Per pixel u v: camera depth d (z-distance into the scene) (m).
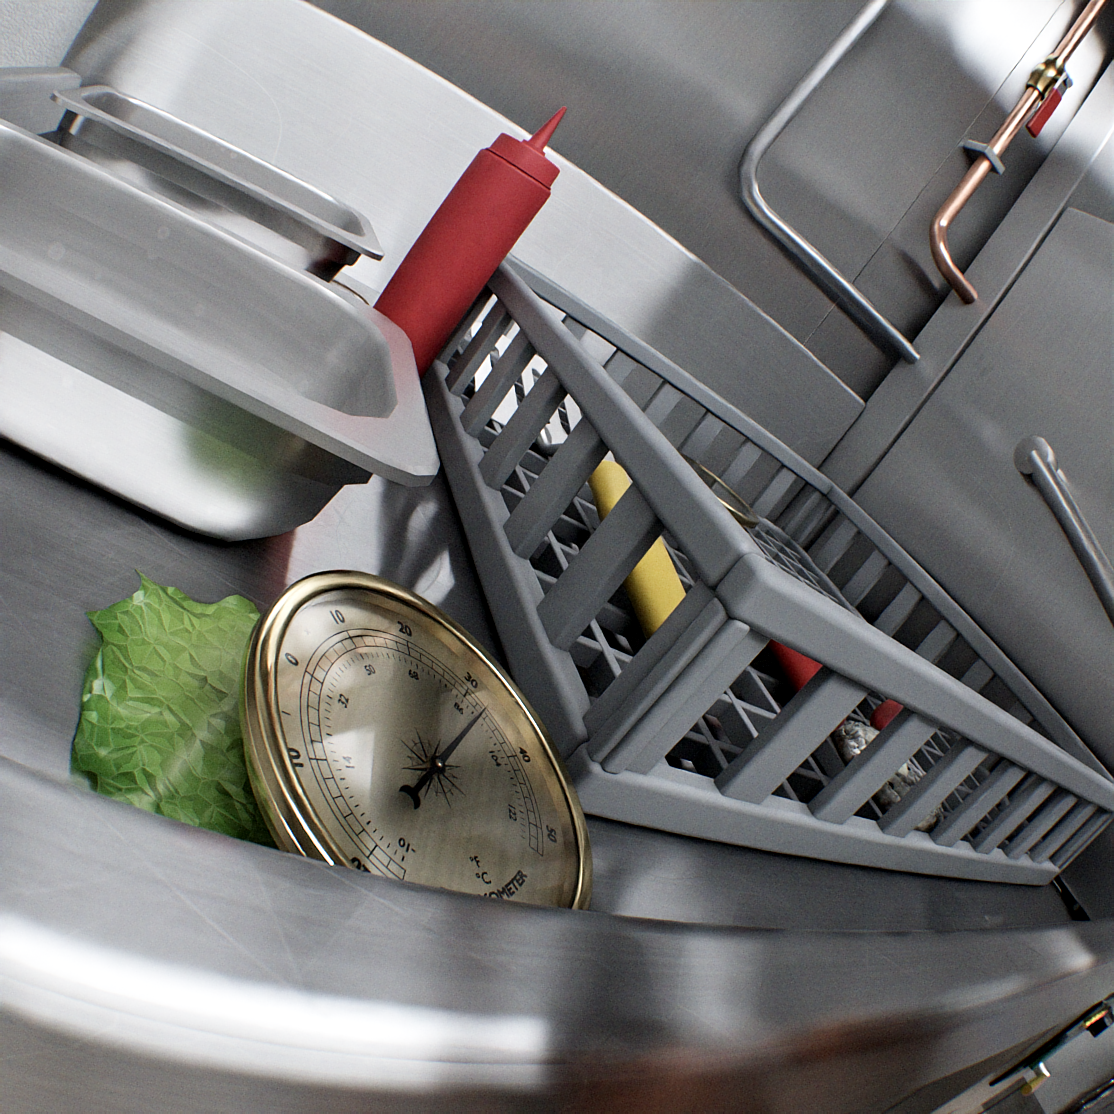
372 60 0.563
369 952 0.093
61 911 0.066
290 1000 0.079
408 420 0.241
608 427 0.304
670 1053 0.111
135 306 0.282
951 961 0.191
